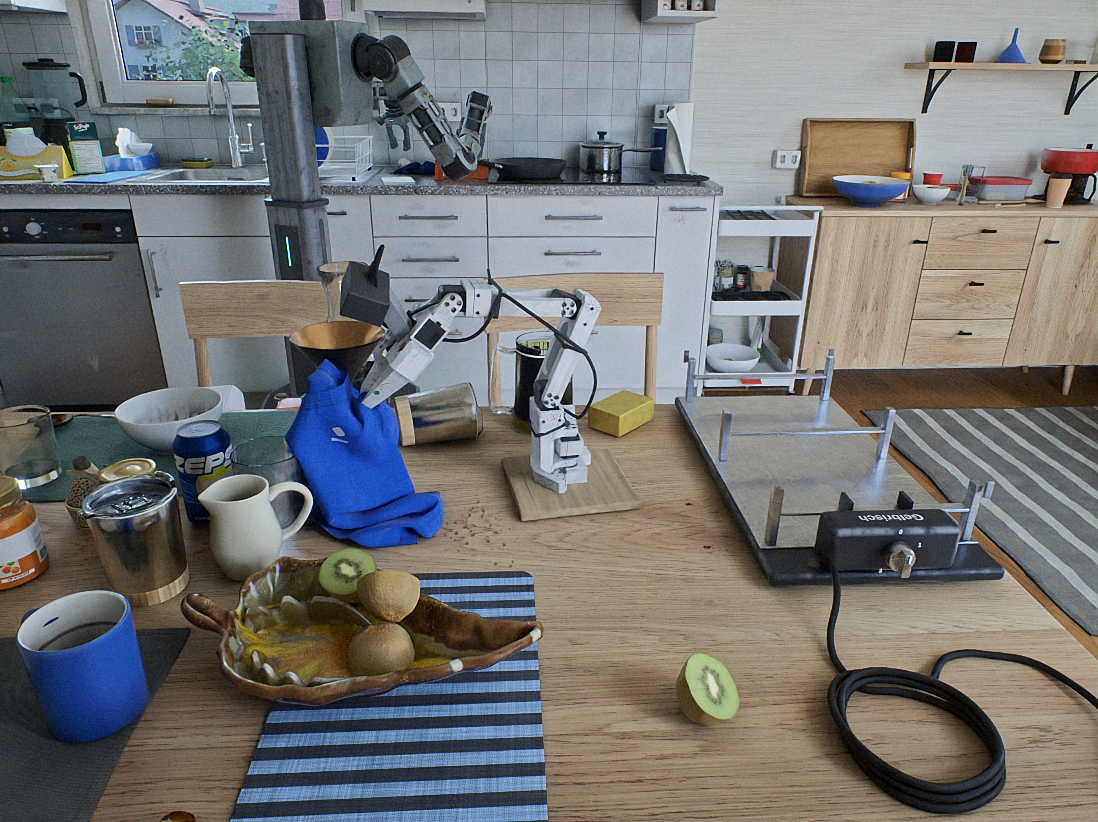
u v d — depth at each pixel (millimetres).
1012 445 2875
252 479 838
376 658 669
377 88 2734
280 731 637
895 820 570
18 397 2846
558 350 963
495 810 571
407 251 2711
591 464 1061
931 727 652
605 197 2679
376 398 893
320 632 734
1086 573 2130
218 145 3072
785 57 3079
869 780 602
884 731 648
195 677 696
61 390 2845
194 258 2675
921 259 3016
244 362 2838
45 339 2765
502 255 2738
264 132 2110
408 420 1094
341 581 727
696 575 848
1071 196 3162
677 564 867
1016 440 2912
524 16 2955
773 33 3041
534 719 652
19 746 620
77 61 2922
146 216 2609
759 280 3207
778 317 3414
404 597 692
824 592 822
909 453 2796
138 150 2893
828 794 590
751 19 3016
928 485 2599
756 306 3005
